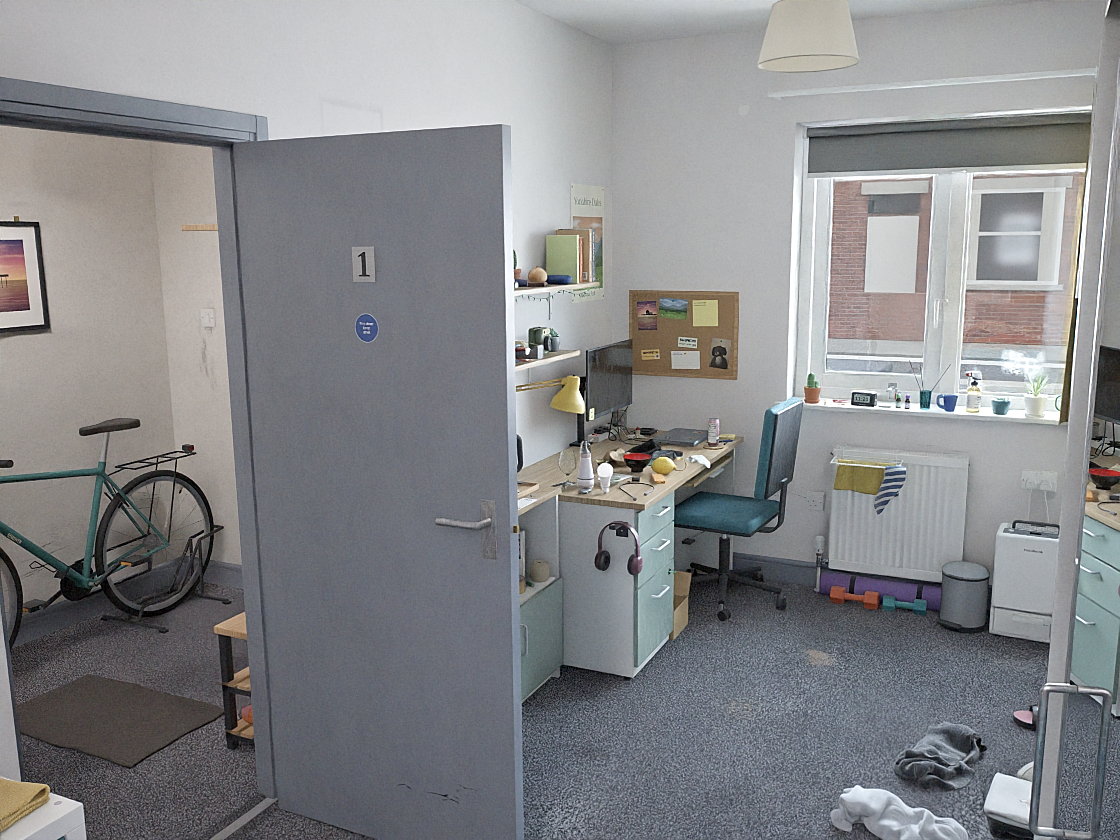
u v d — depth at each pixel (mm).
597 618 3902
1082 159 4255
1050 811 2500
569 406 3966
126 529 4824
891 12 4314
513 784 2628
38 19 2154
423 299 2498
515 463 2499
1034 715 3503
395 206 2489
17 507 4291
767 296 4832
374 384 2612
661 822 2970
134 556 4376
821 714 3636
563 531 3902
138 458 4860
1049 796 2495
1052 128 4283
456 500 2556
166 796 3139
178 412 5014
